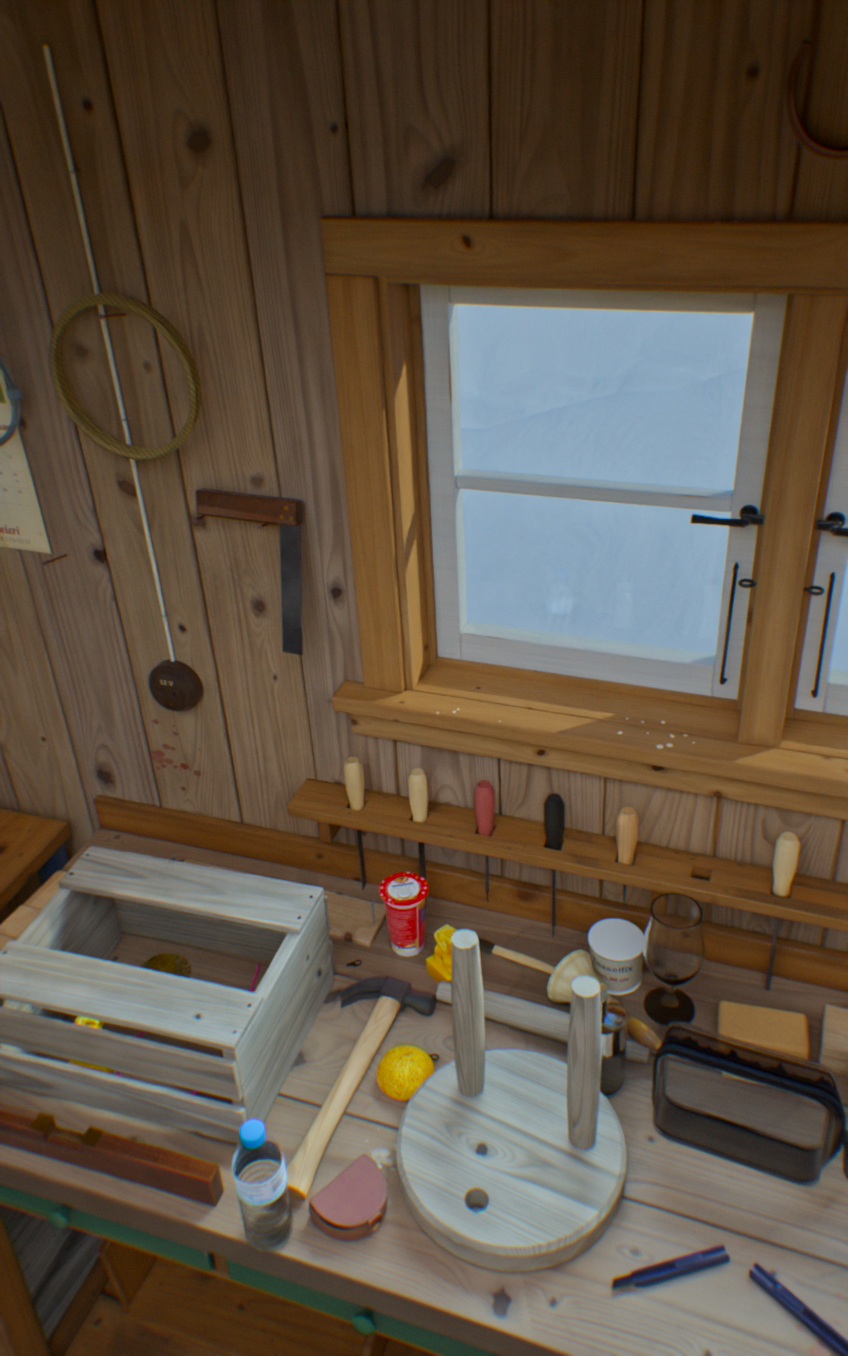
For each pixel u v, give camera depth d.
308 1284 1.341
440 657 1.668
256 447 1.503
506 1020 1.564
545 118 1.181
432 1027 1.585
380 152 1.256
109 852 1.656
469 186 1.241
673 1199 1.362
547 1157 1.369
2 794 2.068
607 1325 1.248
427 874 1.771
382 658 1.589
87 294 1.472
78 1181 1.423
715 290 1.207
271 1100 1.487
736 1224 1.334
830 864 1.530
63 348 1.527
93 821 2.018
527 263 1.243
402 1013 1.608
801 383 1.225
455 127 1.216
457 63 1.185
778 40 1.082
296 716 1.727
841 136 1.104
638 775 1.542
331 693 1.676
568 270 1.232
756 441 1.355
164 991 1.430
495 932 1.727
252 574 1.615
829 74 1.083
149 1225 1.401
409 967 1.678
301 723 1.731
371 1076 1.524
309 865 1.854
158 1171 1.383
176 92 1.302
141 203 1.384
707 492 1.424
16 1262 1.782
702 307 1.300
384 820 1.681
